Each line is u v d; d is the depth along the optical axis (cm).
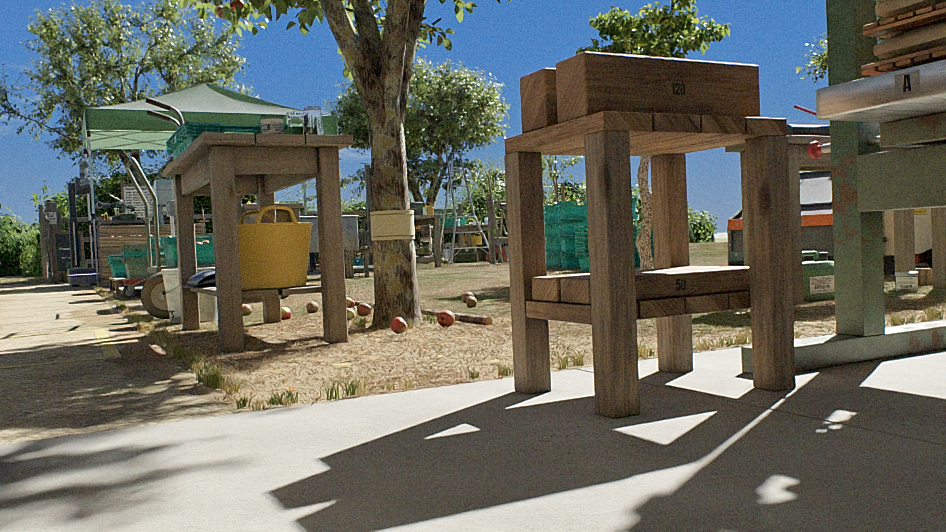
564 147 165.5
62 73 1395.9
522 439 132.3
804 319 287.2
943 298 338.0
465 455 123.8
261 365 228.4
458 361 228.4
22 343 333.9
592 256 147.0
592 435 132.8
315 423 151.9
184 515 101.2
